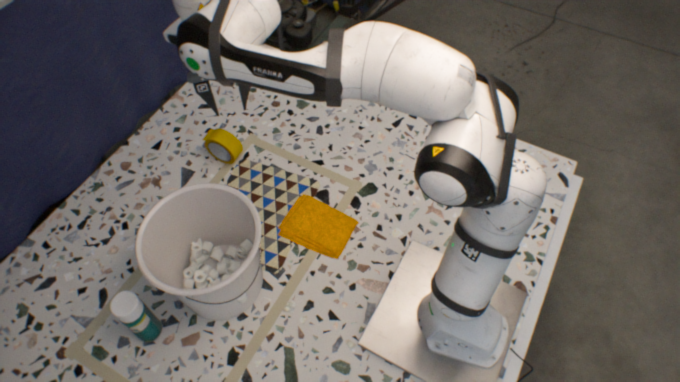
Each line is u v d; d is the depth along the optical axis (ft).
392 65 2.078
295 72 2.141
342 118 5.362
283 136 5.223
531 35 9.877
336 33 2.164
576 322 6.477
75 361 3.889
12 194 4.309
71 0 4.030
